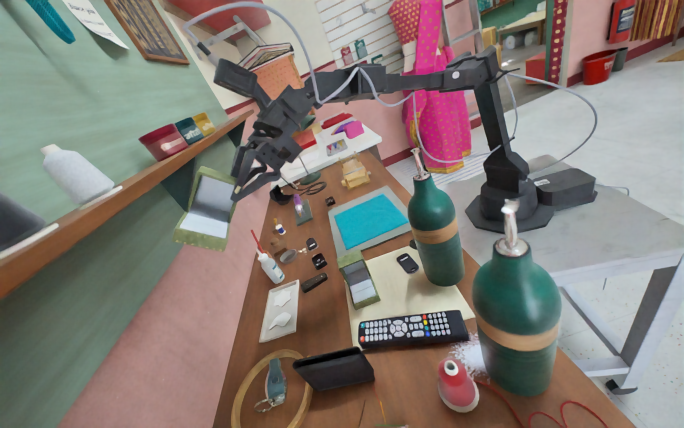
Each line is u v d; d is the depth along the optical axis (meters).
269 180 0.344
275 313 0.625
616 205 0.592
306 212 1.000
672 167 1.430
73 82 0.456
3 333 0.256
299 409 0.411
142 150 0.553
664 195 1.312
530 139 2.235
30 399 0.255
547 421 0.302
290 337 0.550
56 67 0.436
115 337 0.352
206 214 0.351
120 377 0.353
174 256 0.516
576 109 2.340
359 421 0.376
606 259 0.503
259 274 0.795
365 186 1.004
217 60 0.301
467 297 0.466
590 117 2.146
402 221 0.716
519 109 2.813
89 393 0.315
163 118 0.679
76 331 0.313
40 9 0.399
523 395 0.325
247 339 0.594
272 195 1.162
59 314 0.304
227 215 0.369
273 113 0.347
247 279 0.787
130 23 0.697
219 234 0.312
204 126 0.690
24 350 0.265
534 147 2.113
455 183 0.921
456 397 0.327
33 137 0.356
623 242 0.517
